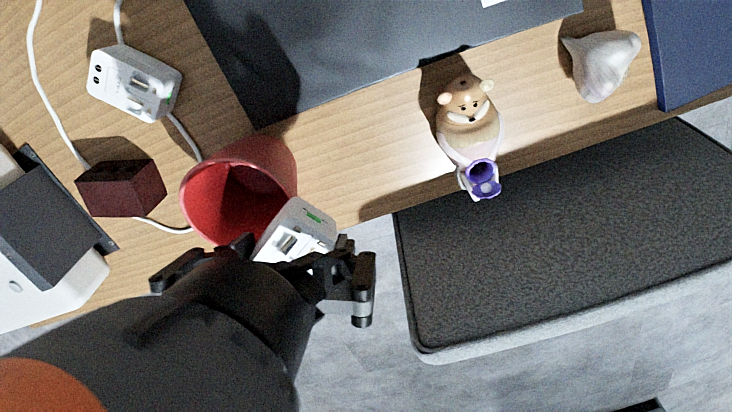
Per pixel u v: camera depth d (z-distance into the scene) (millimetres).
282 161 324
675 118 410
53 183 402
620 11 285
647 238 302
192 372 79
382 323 1667
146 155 385
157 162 389
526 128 354
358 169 387
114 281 506
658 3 266
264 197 396
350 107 349
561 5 268
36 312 402
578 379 1947
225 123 362
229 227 349
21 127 366
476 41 289
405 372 1906
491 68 322
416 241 433
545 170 435
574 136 356
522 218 393
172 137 372
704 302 1567
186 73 333
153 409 65
